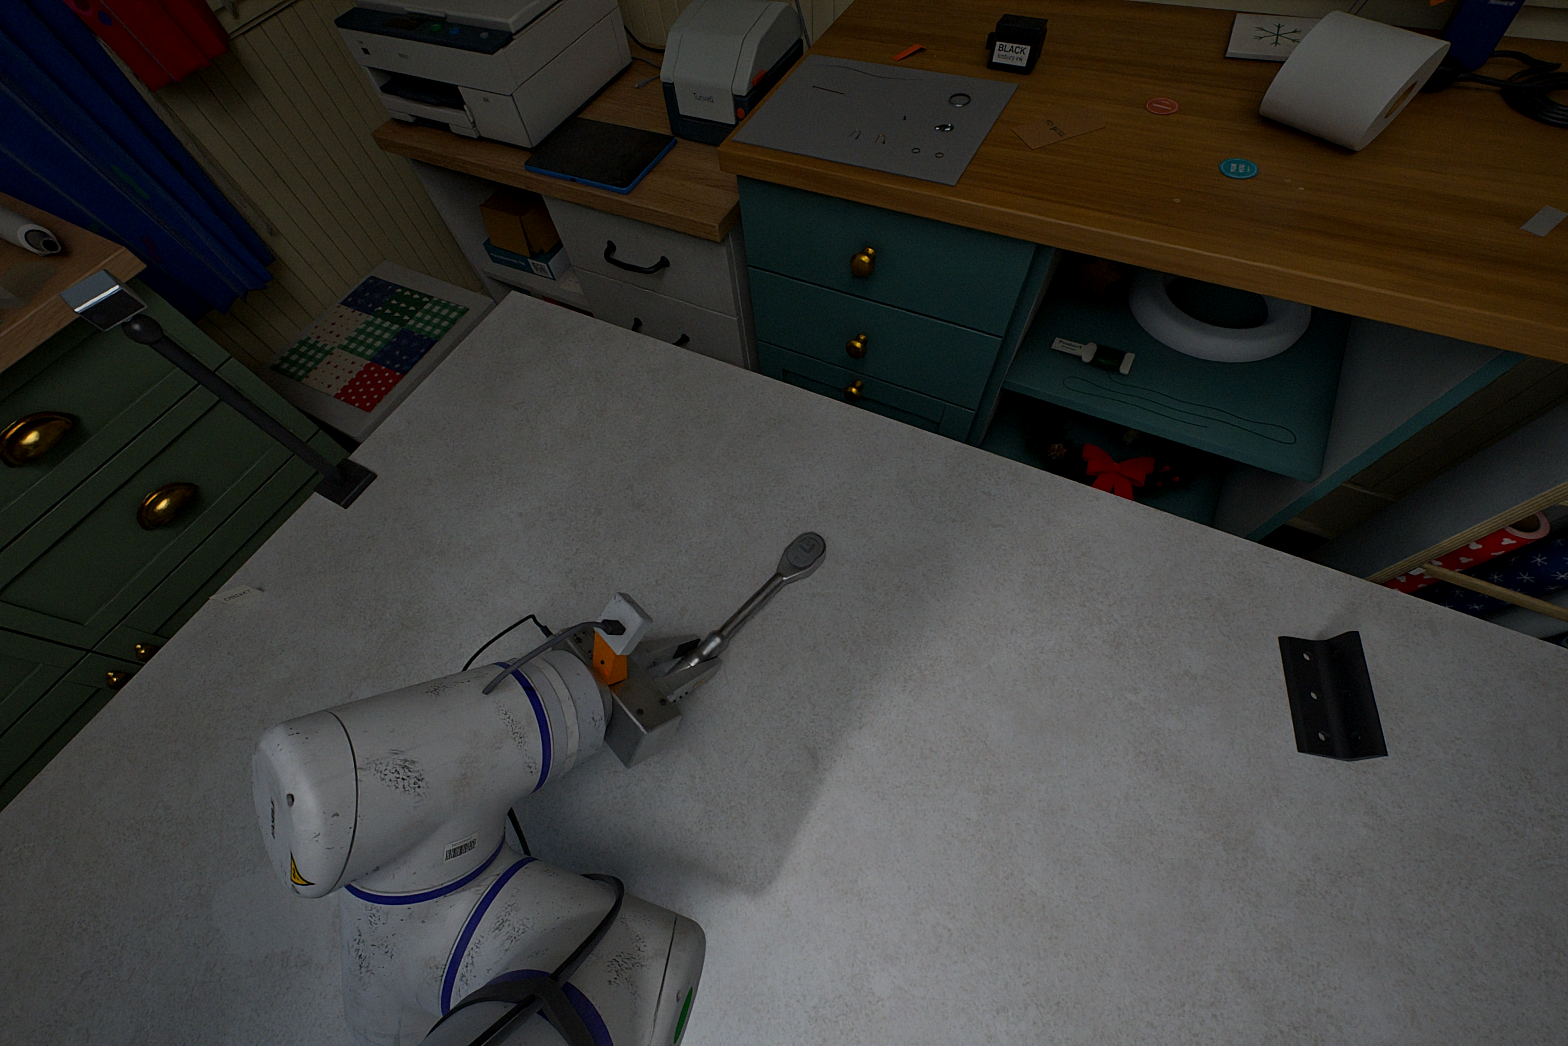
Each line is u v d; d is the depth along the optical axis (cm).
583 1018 28.0
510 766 36.7
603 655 45.1
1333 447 74.7
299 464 114.7
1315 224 56.5
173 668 67.4
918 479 67.9
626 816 54.6
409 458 78.3
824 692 57.8
